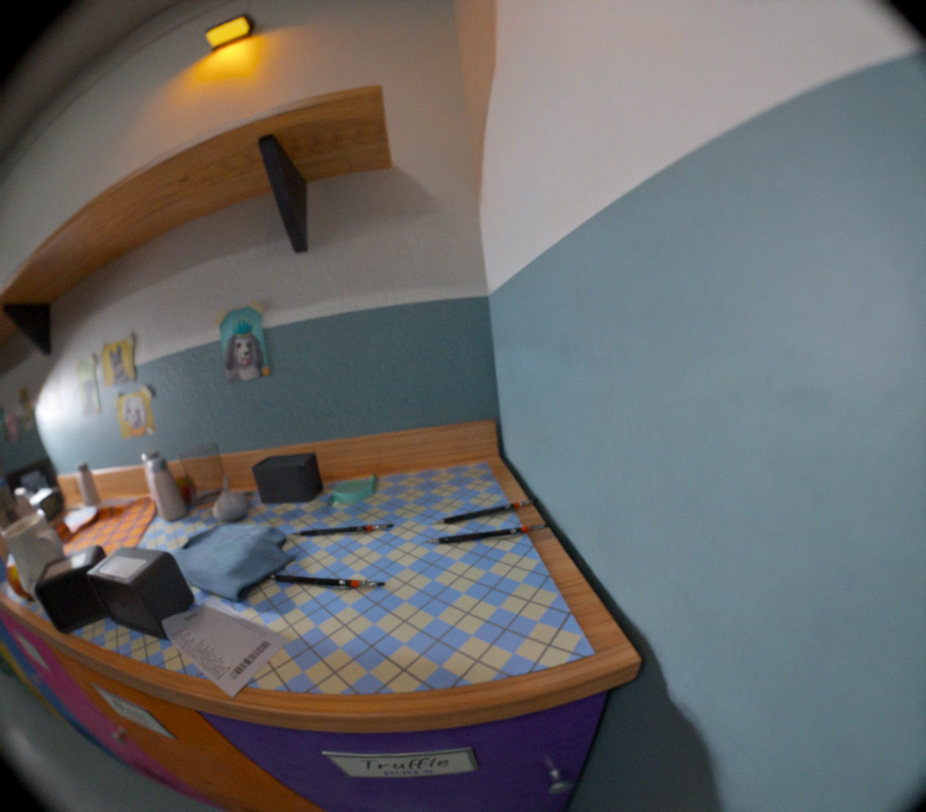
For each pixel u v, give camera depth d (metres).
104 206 0.243
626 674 0.180
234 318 0.523
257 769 0.205
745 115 0.065
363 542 0.373
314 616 0.246
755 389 0.107
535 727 0.225
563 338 0.301
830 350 0.069
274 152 0.332
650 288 0.165
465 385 0.625
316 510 0.463
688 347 0.145
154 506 0.445
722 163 0.089
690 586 0.153
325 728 0.153
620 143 0.148
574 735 0.242
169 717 0.171
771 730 0.069
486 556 0.331
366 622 0.243
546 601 0.256
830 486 0.073
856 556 0.058
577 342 0.273
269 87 0.406
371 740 0.201
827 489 0.074
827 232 0.057
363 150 0.429
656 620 0.185
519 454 0.532
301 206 0.472
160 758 0.193
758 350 0.102
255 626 0.223
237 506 0.417
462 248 0.571
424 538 0.376
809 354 0.078
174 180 0.303
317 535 0.387
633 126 0.131
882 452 0.051
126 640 0.155
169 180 0.296
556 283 0.293
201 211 0.438
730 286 0.110
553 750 0.246
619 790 0.197
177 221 0.427
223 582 0.257
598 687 0.178
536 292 0.350
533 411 0.428
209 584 0.254
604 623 0.221
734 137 0.076
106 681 0.149
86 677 0.142
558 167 0.232
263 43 0.351
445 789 0.246
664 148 0.117
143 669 0.135
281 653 0.198
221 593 0.249
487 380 0.629
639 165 0.140
